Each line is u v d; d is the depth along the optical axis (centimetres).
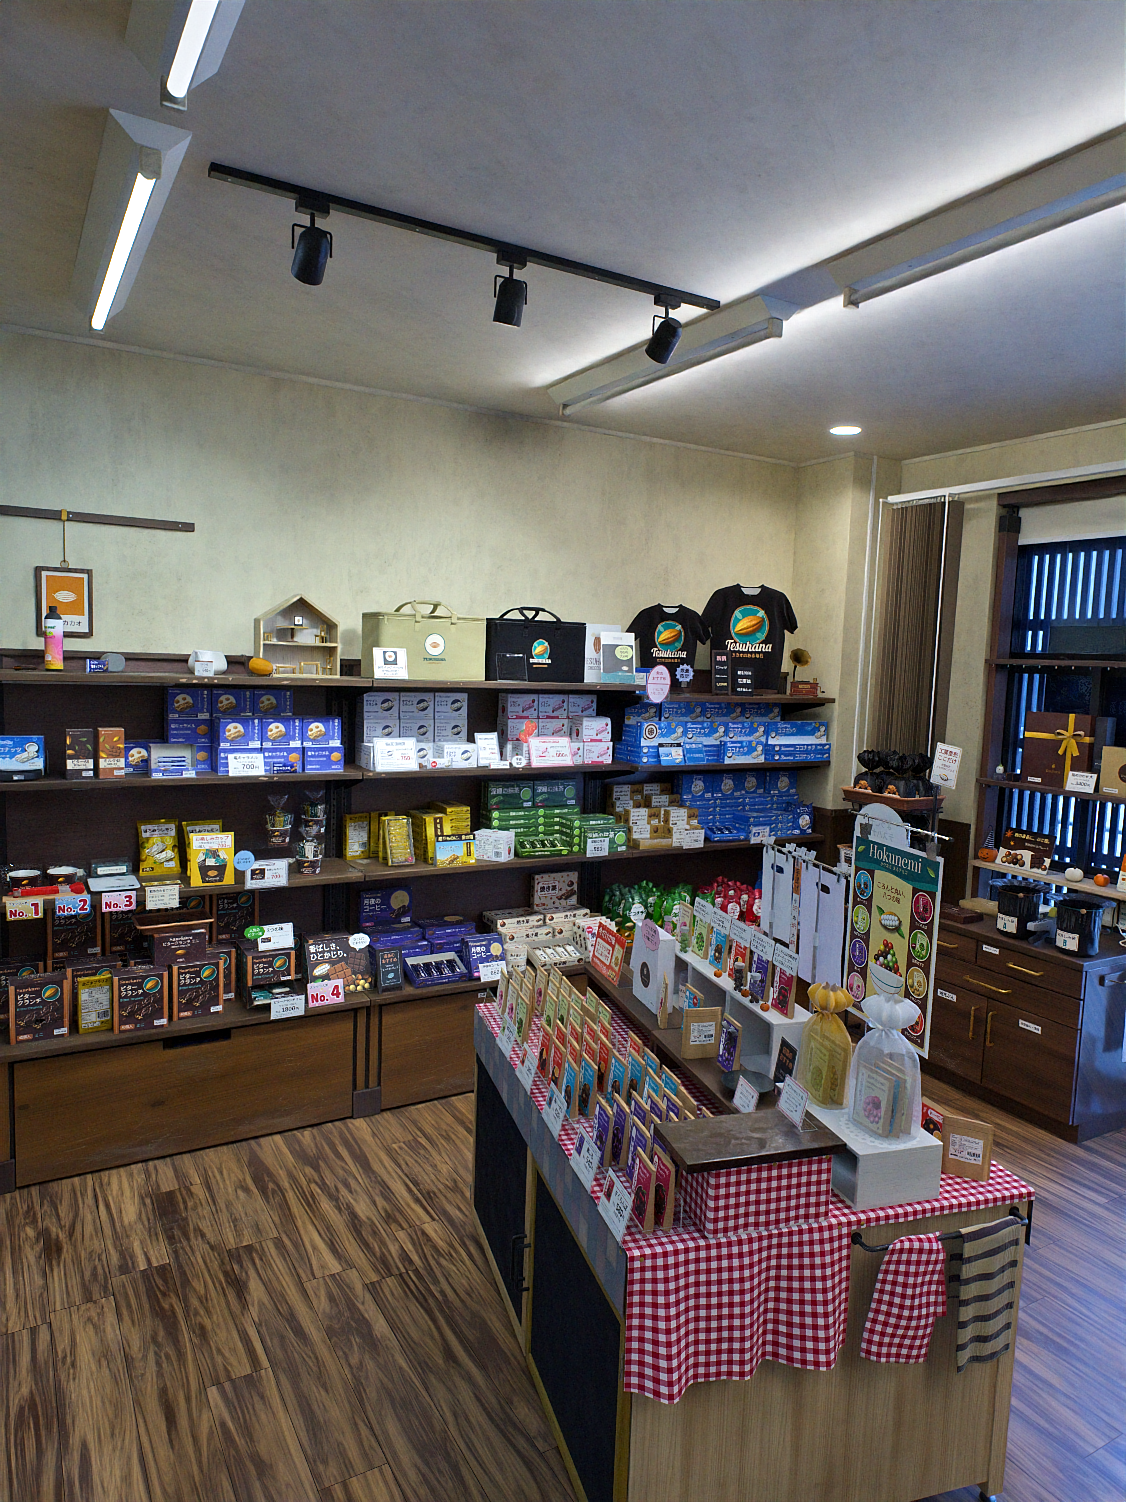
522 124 186.2
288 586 370.9
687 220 224.4
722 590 460.2
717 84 171.1
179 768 329.7
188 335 321.6
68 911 311.2
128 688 344.6
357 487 380.3
